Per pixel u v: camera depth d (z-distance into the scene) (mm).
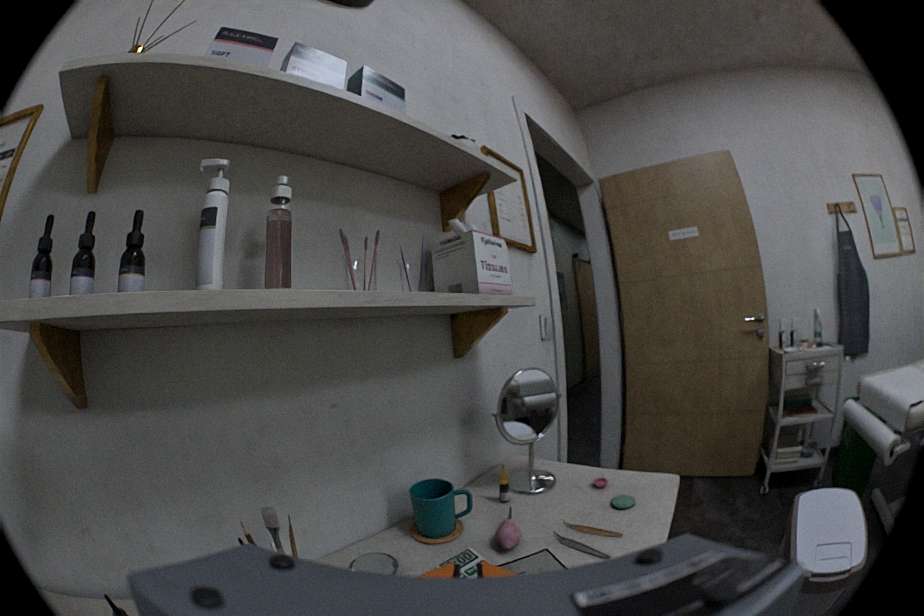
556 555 370
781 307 1105
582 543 384
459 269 564
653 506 422
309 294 299
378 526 497
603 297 1894
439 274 602
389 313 494
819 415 669
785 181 947
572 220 4936
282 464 394
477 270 537
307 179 463
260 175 400
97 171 177
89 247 161
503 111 1022
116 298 153
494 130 943
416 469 582
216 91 236
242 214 381
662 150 1584
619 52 1241
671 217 1496
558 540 408
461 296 471
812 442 749
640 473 559
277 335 418
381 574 51
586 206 1923
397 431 561
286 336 428
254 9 321
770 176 1031
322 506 428
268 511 286
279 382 412
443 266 593
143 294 174
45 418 117
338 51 497
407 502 555
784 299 1085
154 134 248
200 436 311
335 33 486
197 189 324
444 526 458
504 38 1237
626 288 1756
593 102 1851
